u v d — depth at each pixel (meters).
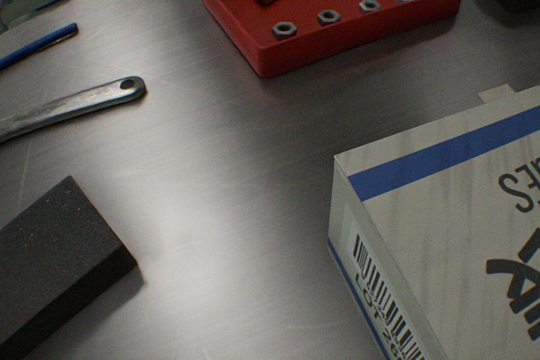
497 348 0.127
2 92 0.344
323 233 0.248
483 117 0.187
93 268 0.214
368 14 0.320
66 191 0.243
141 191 0.271
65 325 0.220
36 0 1.451
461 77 0.318
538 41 0.347
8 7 1.419
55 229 0.228
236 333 0.216
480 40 0.346
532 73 0.321
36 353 0.209
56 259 0.217
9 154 0.298
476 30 0.355
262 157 0.282
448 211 0.160
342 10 0.368
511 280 0.141
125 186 0.274
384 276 0.165
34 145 0.301
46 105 0.312
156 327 0.219
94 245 0.221
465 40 0.346
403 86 0.314
